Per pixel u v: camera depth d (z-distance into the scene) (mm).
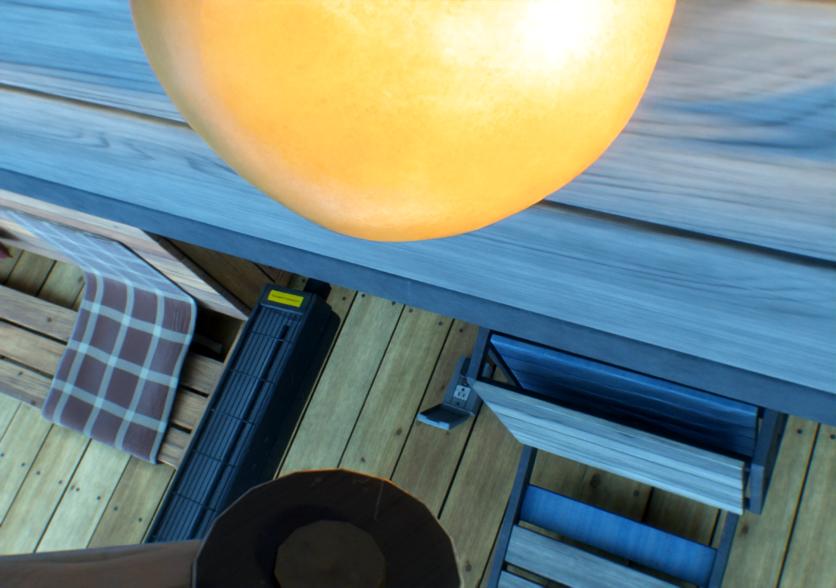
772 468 1590
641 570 1786
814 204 188
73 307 2498
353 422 2104
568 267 272
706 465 1320
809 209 190
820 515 1730
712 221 212
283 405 1754
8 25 269
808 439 1791
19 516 2274
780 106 163
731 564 1742
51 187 436
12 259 2640
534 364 1510
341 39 88
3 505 2302
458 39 88
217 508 1732
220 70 93
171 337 2198
